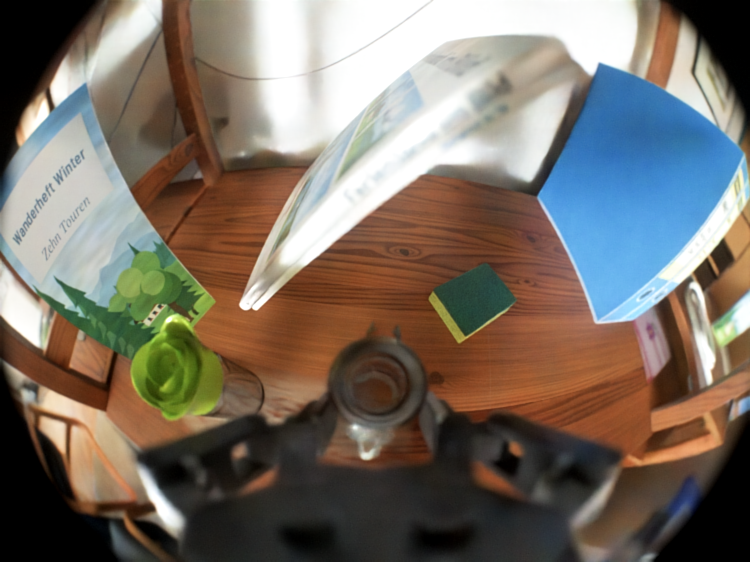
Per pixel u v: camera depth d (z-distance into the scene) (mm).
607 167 201
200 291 189
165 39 103
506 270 273
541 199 380
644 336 356
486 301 216
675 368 318
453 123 67
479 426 74
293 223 149
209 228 281
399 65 303
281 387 174
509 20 189
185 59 156
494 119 65
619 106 142
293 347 198
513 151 419
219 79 284
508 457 63
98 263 75
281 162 480
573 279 274
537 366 198
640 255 158
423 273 260
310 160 480
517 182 484
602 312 219
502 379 191
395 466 50
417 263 268
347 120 401
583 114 222
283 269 146
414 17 221
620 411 150
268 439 64
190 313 185
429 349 208
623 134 154
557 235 331
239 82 303
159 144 372
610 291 209
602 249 228
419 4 198
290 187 344
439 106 64
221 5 140
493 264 277
